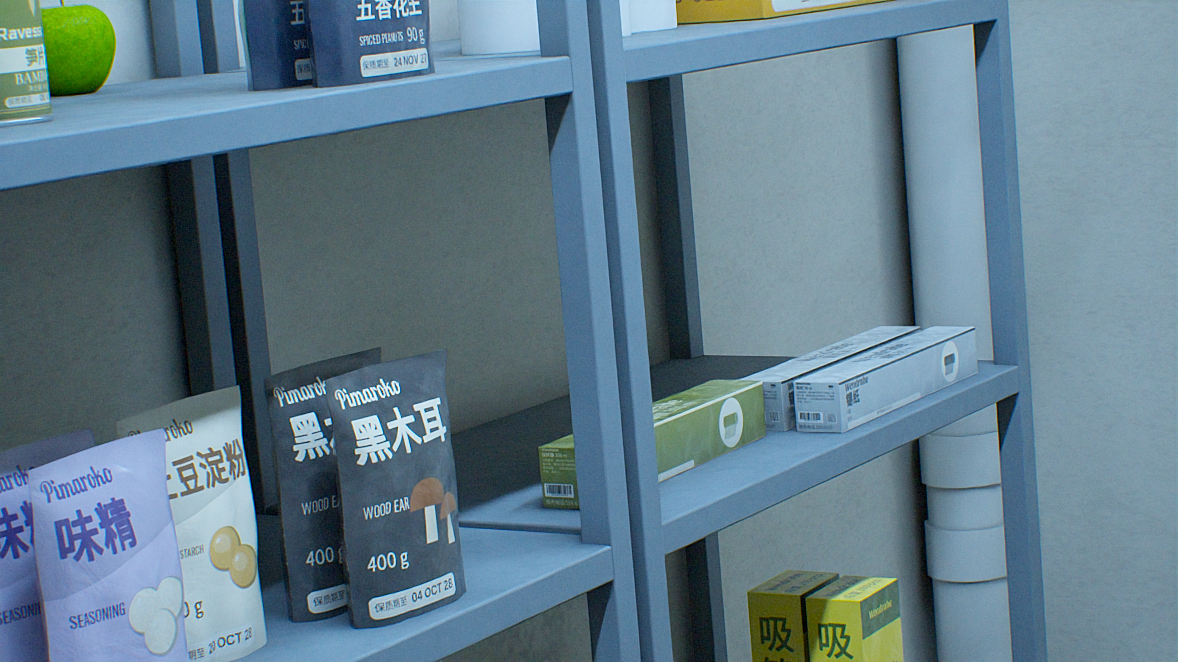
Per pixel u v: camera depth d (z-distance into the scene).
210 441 1.890
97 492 1.708
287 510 1.973
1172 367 3.494
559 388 2.895
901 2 2.693
